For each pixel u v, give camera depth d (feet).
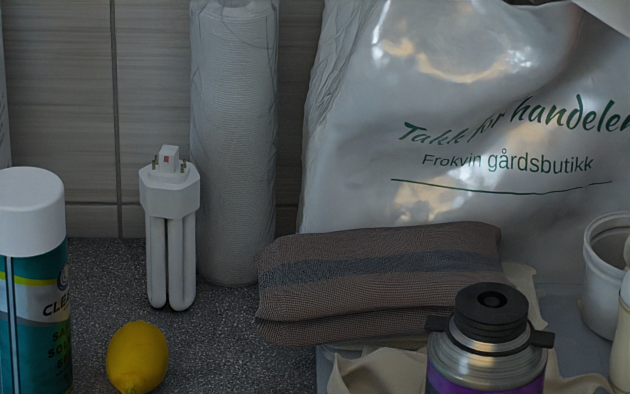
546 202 4.682
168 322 4.894
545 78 4.387
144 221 5.222
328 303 4.274
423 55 4.435
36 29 4.897
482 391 3.180
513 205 4.660
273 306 4.285
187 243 4.838
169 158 4.704
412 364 4.251
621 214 4.626
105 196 5.175
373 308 4.270
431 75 4.427
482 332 3.170
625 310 4.193
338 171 4.658
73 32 4.904
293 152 5.112
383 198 4.693
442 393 3.229
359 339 4.322
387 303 4.266
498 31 4.413
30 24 4.889
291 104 5.032
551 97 4.593
